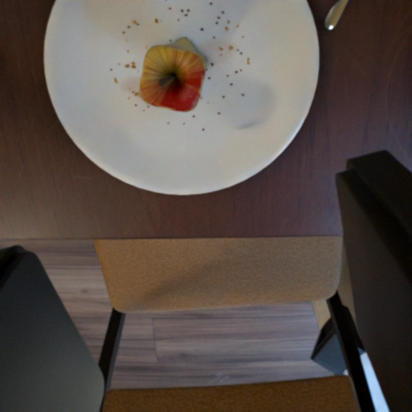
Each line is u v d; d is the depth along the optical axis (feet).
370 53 0.879
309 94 0.861
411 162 0.983
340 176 0.175
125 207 1.041
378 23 0.852
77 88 0.877
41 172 1.004
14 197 1.033
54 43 0.823
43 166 0.998
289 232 1.065
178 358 4.538
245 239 2.168
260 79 0.877
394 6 0.835
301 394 1.847
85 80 0.876
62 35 0.821
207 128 0.923
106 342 2.259
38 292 0.200
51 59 0.835
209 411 1.825
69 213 1.050
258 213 1.044
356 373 1.942
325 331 3.075
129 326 4.355
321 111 0.936
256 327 4.339
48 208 1.045
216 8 0.818
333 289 2.306
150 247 2.194
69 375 0.205
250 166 0.931
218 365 4.576
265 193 1.021
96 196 1.029
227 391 1.900
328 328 3.057
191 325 4.335
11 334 0.170
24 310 0.184
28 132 0.962
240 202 1.032
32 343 0.183
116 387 4.760
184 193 0.957
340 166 0.990
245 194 1.023
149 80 0.694
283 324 4.321
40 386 0.179
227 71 0.871
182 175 0.951
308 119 0.944
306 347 4.458
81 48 0.847
